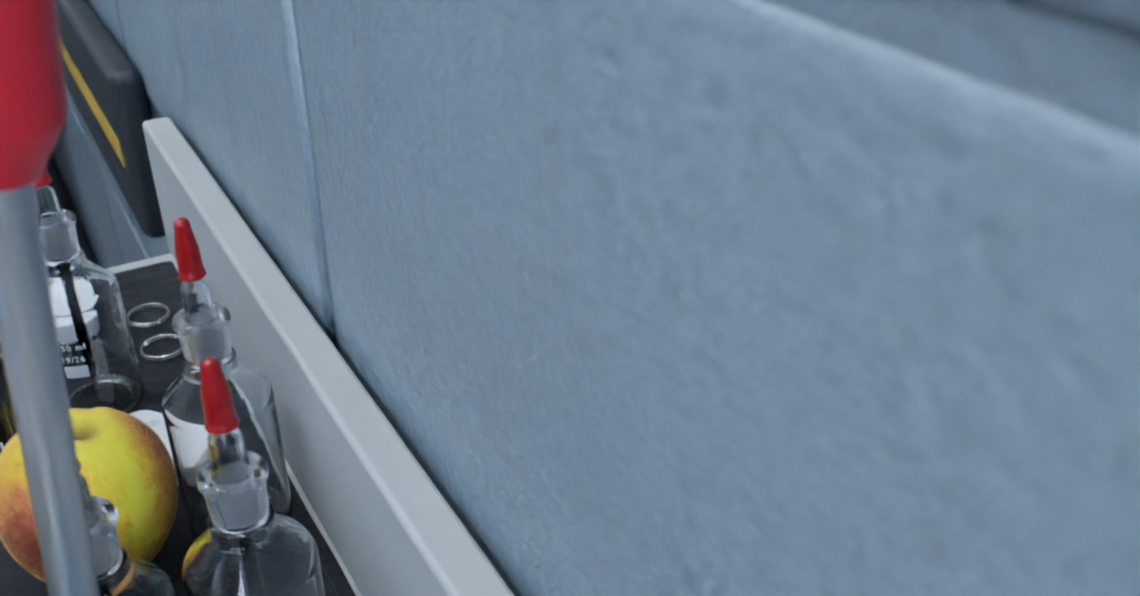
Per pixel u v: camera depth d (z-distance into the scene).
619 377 0.244
